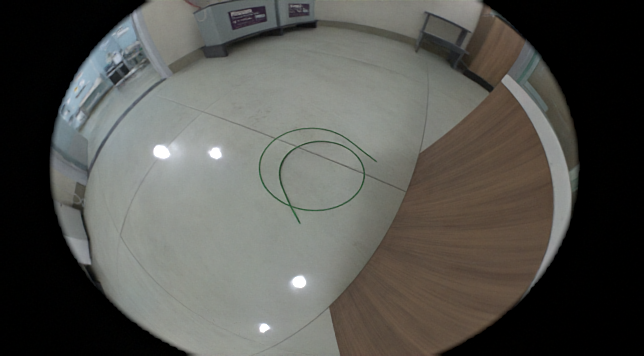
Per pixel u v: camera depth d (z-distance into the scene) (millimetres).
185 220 262
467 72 632
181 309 132
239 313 167
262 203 287
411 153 340
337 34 826
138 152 340
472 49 449
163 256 212
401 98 432
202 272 211
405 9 493
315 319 172
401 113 398
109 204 243
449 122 398
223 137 354
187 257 223
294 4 551
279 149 339
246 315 166
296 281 220
